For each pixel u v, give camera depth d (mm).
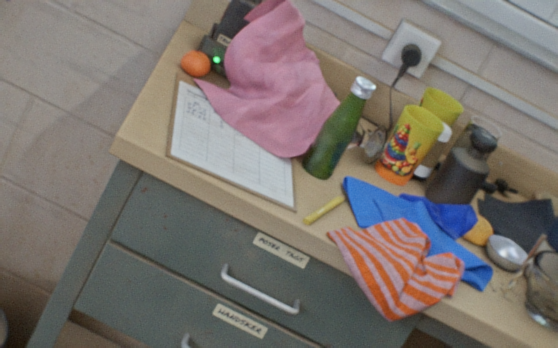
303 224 2036
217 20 2510
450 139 2554
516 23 2530
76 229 2755
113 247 2100
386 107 2542
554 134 2549
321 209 2093
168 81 2246
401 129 2298
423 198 2265
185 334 2146
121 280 2123
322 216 2091
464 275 2134
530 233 2431
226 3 2495
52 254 2786
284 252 2068
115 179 2070
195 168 2016
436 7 2443
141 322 2151
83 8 2555
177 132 2085
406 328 2099
